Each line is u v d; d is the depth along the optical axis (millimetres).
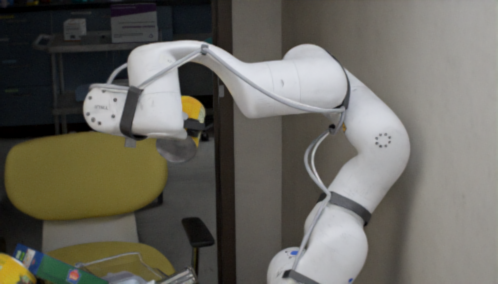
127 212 2837
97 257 2825
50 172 2757
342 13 2063
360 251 1413
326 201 1460
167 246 4276
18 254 1499
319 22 2361
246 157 3209
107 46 4515
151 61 1327
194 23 6460
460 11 1250
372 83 1806
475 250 1232
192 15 6441
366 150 1415
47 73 5858
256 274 3350
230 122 3152
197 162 5481
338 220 1426
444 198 1367
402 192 1612
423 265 1492
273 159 3223
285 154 3118
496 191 1144
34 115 5932
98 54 5861
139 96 1327
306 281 1410
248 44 3089
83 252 2839
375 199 1470
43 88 5885
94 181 2807
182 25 6454
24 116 5926
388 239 1727
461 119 1272
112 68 5900
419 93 1479
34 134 6052
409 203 1568
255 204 3266
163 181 2796
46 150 2770
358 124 1411
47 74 5860
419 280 1519
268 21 3072
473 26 1201
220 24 3045
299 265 1421
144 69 1326
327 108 1396
